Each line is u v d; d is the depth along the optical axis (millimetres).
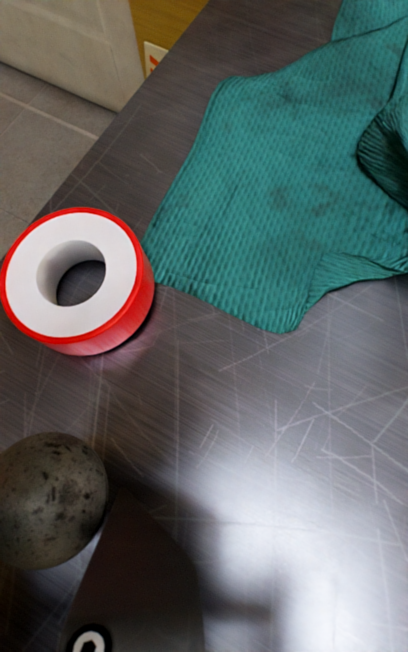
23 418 156
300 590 137
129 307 149
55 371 162
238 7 225
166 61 213
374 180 183
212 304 169
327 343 164
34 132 1276
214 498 146
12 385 160
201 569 139
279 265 174
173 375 161
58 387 160
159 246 178
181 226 181
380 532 142
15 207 1190
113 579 75
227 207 184
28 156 1247
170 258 176
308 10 224
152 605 67
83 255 170
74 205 186
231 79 208
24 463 107
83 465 110
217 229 180
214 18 223
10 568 140
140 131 199
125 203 186
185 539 142
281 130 196
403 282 172
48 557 104
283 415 155
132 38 1017
